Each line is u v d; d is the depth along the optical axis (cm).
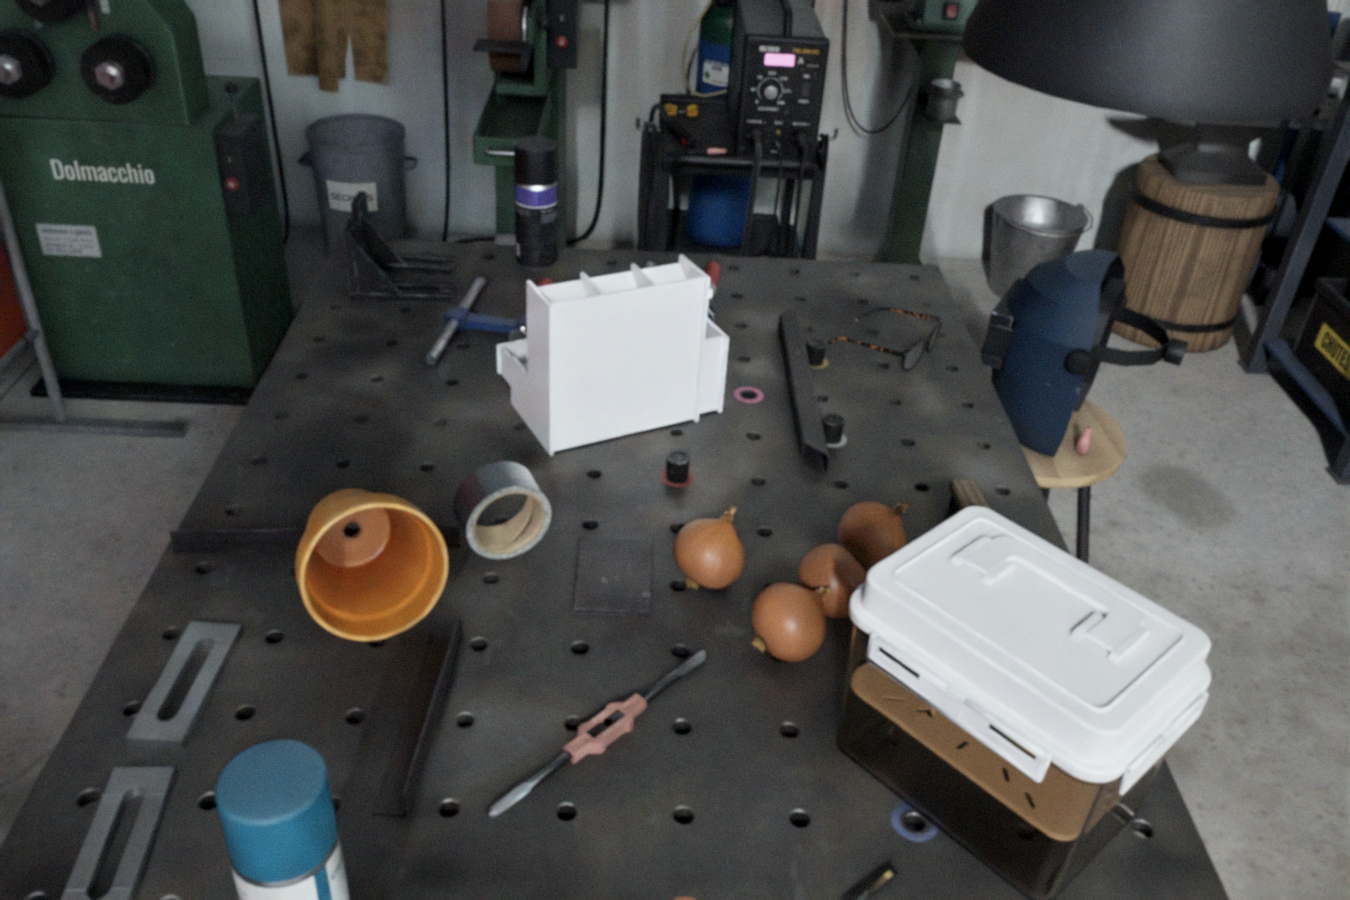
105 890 90.4
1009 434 153.2
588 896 92.4
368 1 357.3
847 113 378.5
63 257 285.6
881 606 94.3
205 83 276.6
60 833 94.4
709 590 123.9
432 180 389.9
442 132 380.7
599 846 96.4
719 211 362.7
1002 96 375.9
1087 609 93.0
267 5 357.8
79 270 287.6
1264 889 197.7
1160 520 284.7
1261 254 396.6
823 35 286.0
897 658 92.9
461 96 374.1
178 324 296.3
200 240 283.4
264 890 71.9
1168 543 277.2
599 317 136.0
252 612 117.1
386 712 107.1
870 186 392.6
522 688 110.6
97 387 303.1
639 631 118.0
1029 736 85.8
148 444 286.7
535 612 119.5
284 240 372.3
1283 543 279.8
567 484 138.3
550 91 308.5
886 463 145.9
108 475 275.3
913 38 339.7
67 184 275.1
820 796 102.0
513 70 272.7
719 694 111.4
